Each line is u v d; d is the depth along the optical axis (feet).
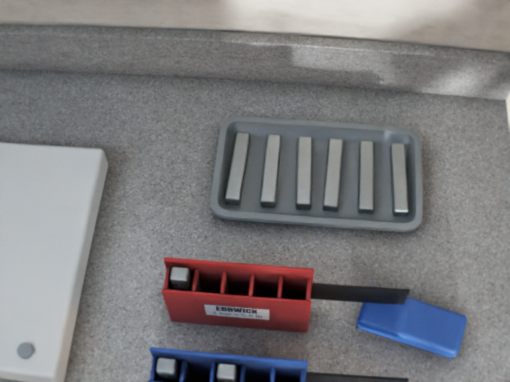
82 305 2.874
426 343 2.675
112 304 2.875
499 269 2.916
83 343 2.795
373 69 3.257
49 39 3.271
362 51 3.163
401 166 3.090
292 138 3.232
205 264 2.582
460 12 2.996
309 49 3.187
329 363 2.742
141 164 3.196
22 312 2.721
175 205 3.092
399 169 3.083
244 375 2.438
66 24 3.288
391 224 2.955
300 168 3.094
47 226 2.903
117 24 3.265
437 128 3.264
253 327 2.801
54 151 3.081
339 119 3.295
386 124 3.278
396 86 3.341
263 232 3.022
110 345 2.790
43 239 2.874
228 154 3.181
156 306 2.869
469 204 3.068
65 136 3.278
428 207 3.065
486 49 3.169
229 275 2.642
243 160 3.118
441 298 2.861
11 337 2.670
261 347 2.779
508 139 3.230
